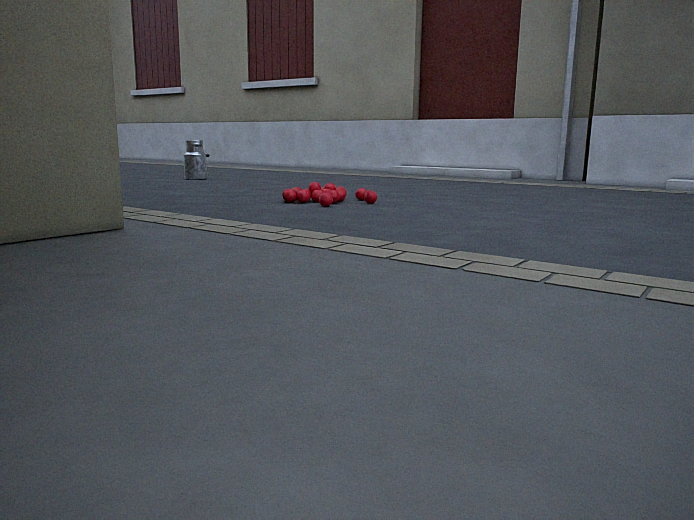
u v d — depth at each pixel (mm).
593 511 467
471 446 565
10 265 1331
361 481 504
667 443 575
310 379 718
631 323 958
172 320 944
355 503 474
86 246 1574
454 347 836
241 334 880
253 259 1431
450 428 600
